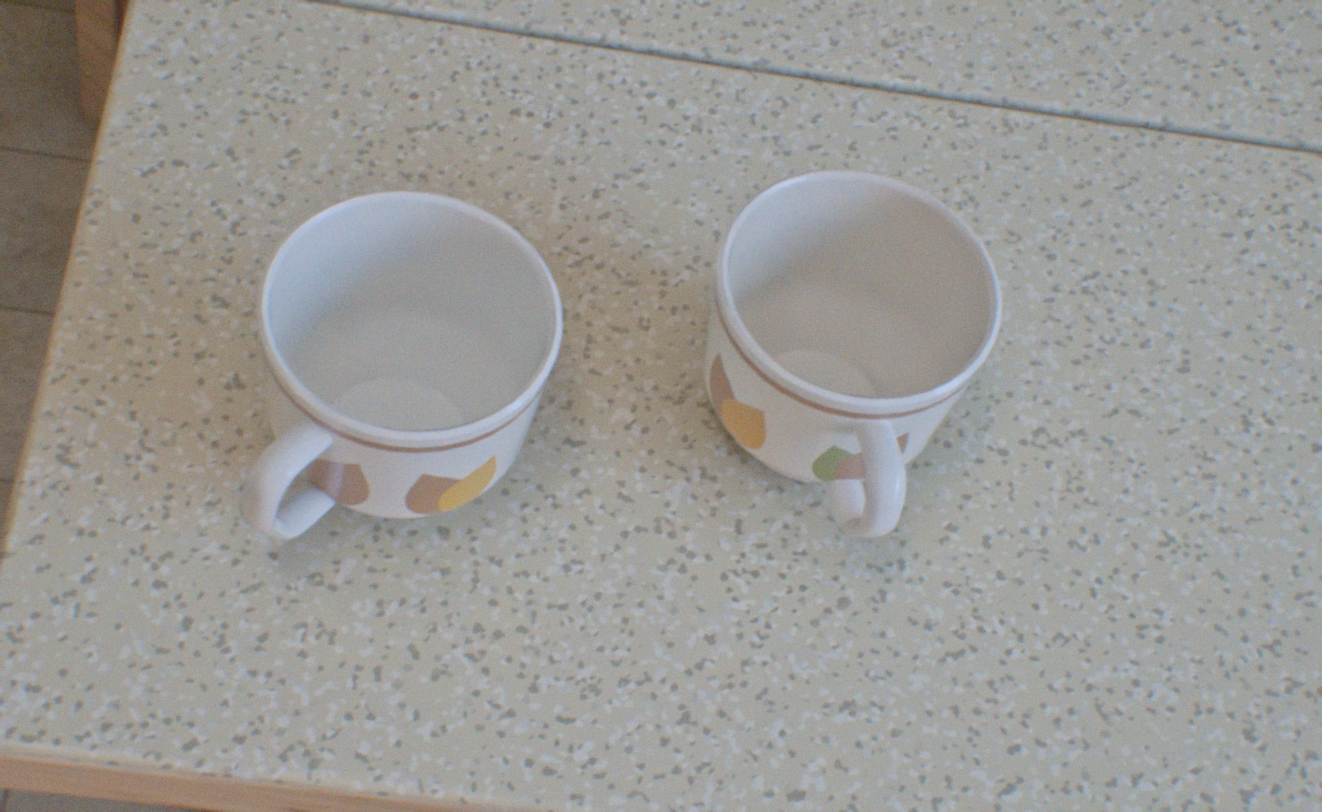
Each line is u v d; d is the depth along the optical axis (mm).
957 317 722
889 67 831
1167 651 726
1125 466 759
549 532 715
